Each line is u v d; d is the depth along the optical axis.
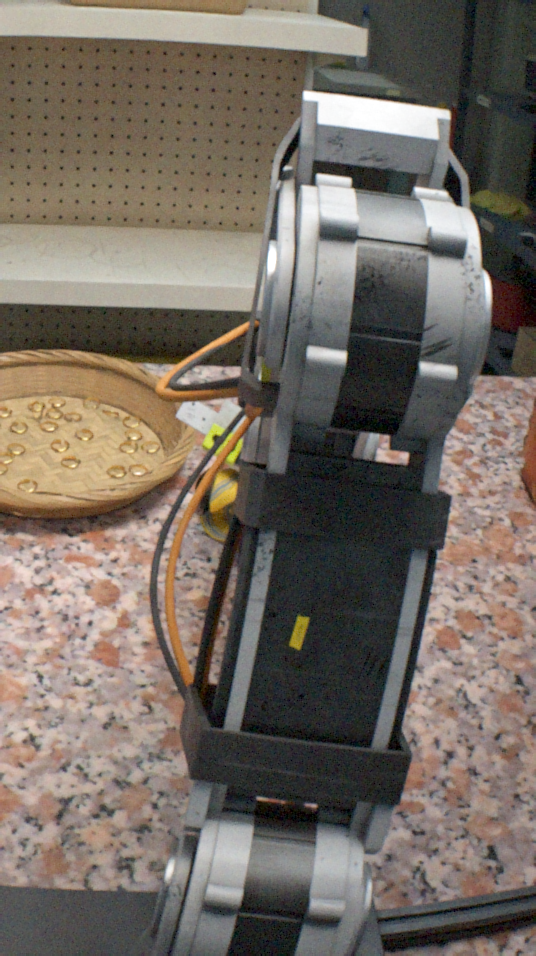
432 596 0.713
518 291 2.708
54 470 0.914
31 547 0.802
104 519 0.840
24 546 0.803
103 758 0.578
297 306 0.278
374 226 0.278
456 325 0.262
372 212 0.283
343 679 0.293
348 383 0.280
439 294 0.264
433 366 0.265
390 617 0.290
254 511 0.307
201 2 1.071
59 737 0.597
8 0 1.203
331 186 0.305
